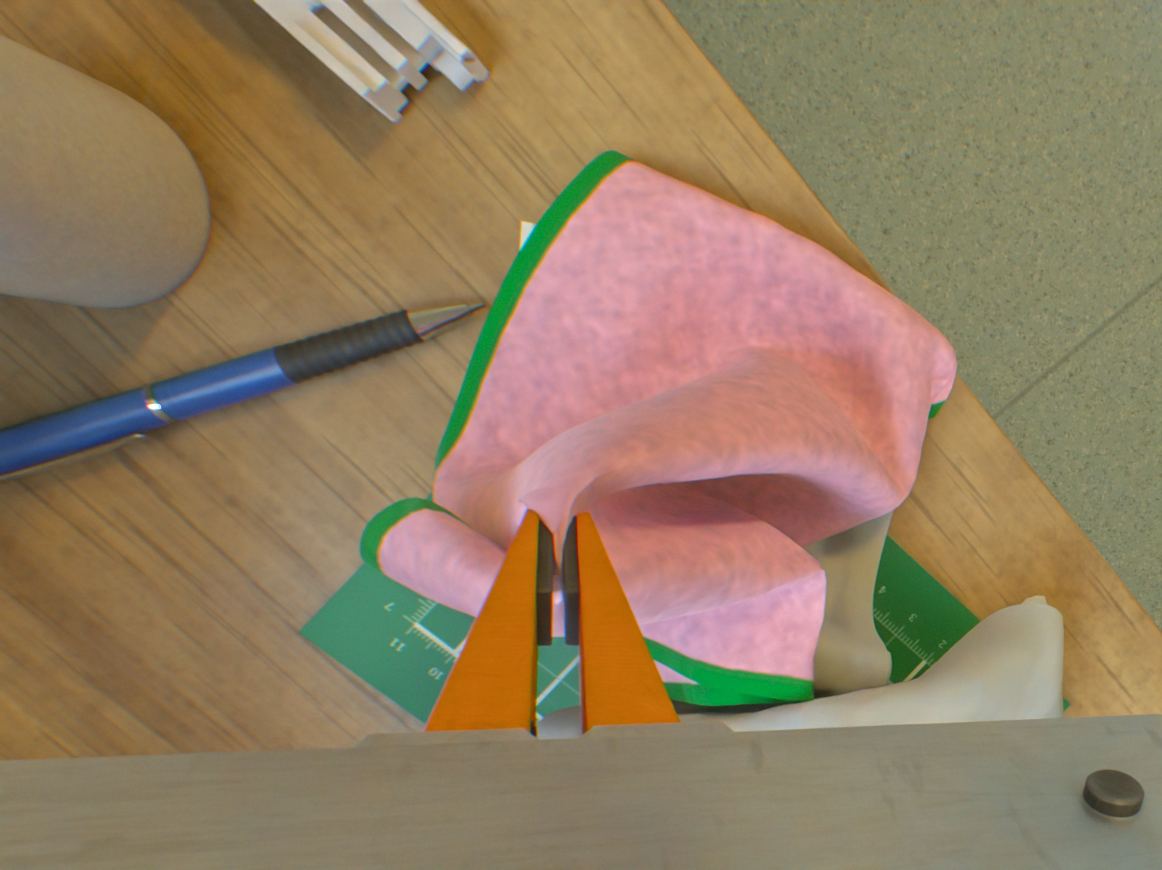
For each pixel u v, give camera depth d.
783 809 0.086
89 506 0.263
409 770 0.080
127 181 0.226
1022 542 0.318
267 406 0.267
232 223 0.257
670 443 0.190
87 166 0.214
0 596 0.263
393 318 0.262
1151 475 1.247
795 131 1.086
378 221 0.264
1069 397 1.206
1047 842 0.090
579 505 0.173
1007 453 0.311
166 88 0.249
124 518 0.265
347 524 0.277
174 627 0.273
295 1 0.238
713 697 0.255
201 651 0.275
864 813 0.088
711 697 0.256
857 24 1.078
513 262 0.272
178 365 0.261
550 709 0.295
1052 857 0.088
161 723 0.277
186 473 0.266
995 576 0.318
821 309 0.282
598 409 0.263
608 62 0.268
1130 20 1.136
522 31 0.262
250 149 0.255
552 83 0.266
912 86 1.102
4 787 0.070
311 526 0.275
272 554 0.274
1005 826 0.091
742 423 0.212
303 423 0.269
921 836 0.087
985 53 1.111
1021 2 1.108
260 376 0.257
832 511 0.284
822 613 0.258
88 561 0.265
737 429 0.209
